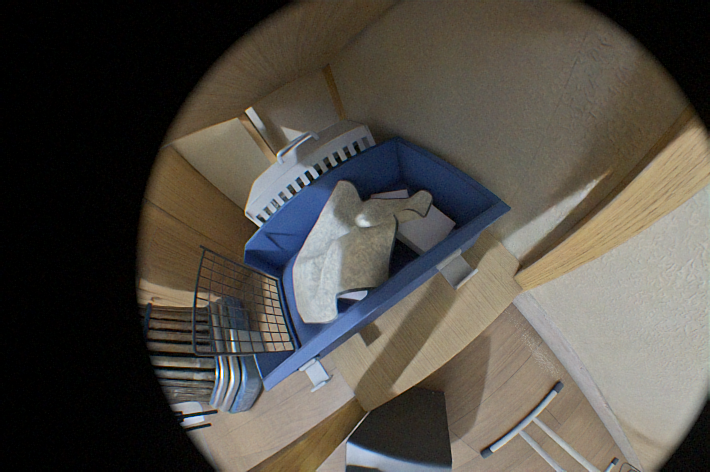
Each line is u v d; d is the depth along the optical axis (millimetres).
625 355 147
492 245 330
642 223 57
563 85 64
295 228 278
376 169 326
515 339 428
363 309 152
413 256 309
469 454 273
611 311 168
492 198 207
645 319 101
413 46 113
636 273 107
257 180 277
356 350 251
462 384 382
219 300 283
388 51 140
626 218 71
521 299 415
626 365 145
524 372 384
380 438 137
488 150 225
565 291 264
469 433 311
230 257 350
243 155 313
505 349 418
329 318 213
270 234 232
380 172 340
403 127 353
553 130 117
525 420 301
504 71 93
